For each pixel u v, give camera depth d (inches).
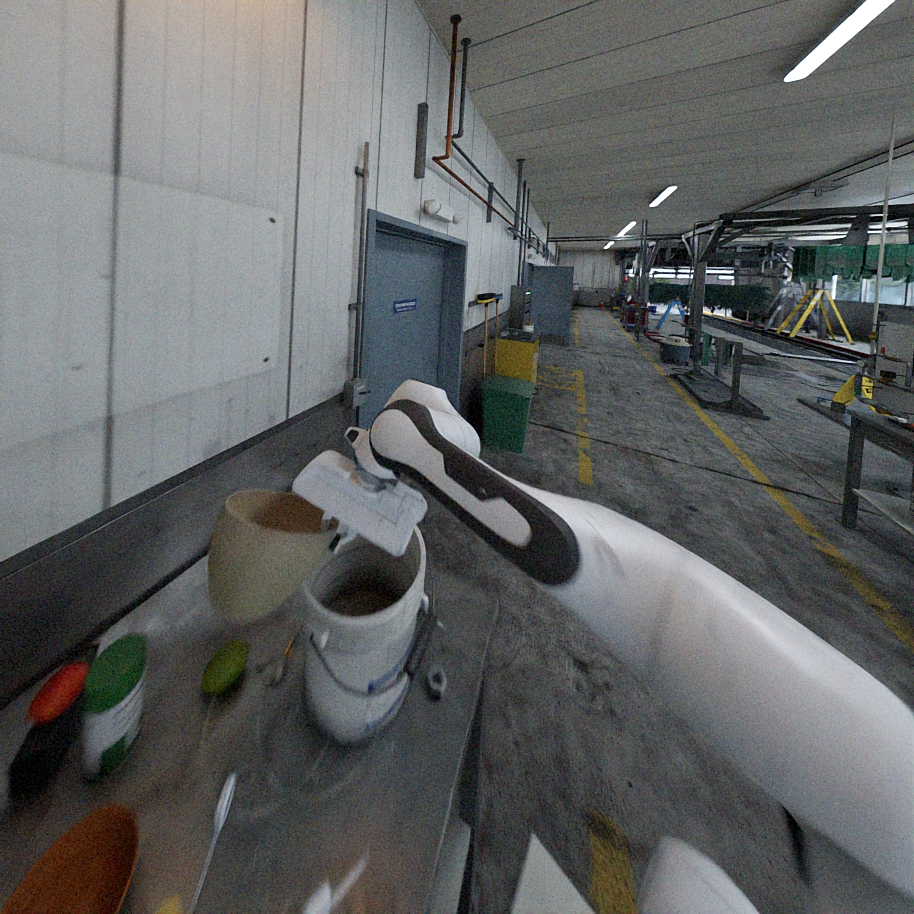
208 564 15.02
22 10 17.56
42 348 19.01
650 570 8.72
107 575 22.46
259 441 32.97
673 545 9.57
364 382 46.09
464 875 24.77
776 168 134.30
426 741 17.44
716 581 8.41
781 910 25.55
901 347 80.34
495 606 24.66
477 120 93.79
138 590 24.20
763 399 137.94
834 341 285.75
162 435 25.00
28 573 19.07
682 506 70.95
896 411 75.86
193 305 26.46
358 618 16.71
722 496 74.68
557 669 40.77
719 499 73.62
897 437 57.23
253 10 29.56
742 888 26.43
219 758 16.61
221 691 19.22
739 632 7.34
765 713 6.42
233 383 30.07
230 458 30.34
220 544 14.94
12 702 18.46
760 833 29.10
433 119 66.35
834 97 82.33
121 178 21.80
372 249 48.48
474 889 25.93
